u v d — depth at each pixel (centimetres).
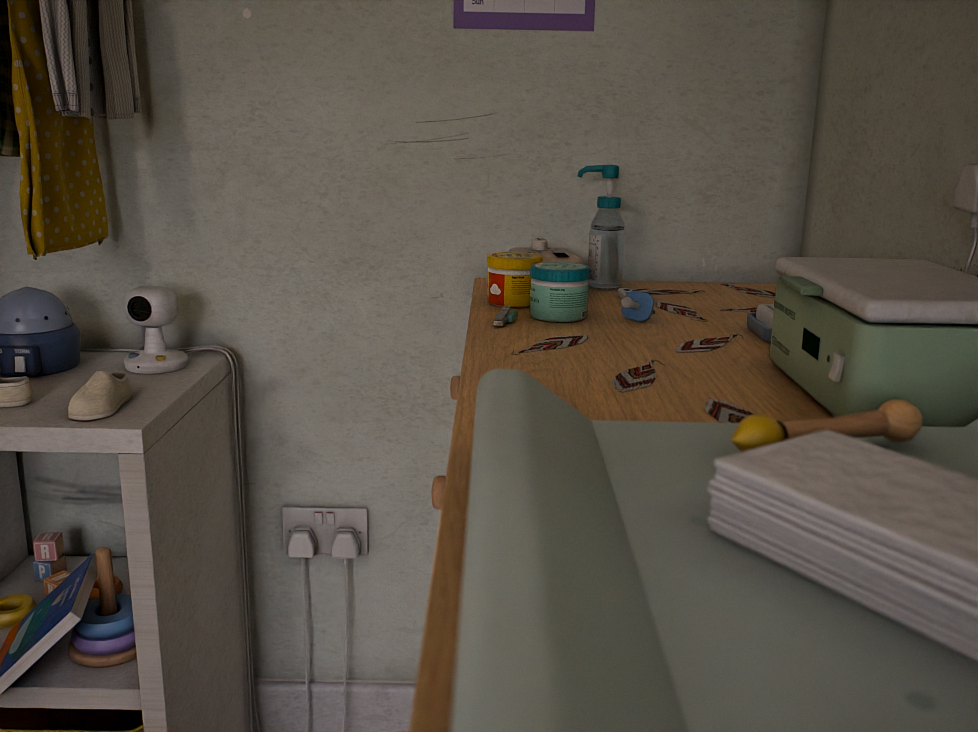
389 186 142.4
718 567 44.9
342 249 145.0
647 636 37.8
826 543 42.4
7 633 133.0
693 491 54.1
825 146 134.8
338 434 153.0
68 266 145.7
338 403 151.6
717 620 40.1
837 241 129.4
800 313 84.2
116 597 132.2
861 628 39.7
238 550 153.5
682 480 55.8
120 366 137.2
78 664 125.9
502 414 55.4
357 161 141.4
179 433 123.4
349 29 136.5
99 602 130.8
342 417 152.2
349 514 155.8
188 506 127.7
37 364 129.3
